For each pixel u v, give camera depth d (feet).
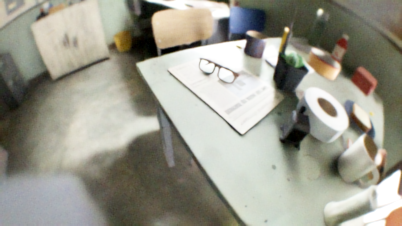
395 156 1.516
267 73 1.620
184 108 1.195
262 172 0.883
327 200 0.722
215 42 3.909
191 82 1.388
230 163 0.921
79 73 5.675
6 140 3.067
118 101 4.615
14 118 3.777
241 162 0.927
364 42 1.778
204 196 2.989
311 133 1.081
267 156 0.957
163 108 1.192
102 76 5.490
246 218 0.704
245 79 1.476
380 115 1.394
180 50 4.829
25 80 4.889
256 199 0.773
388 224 0.521
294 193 0.783
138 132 3.922
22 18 3.038
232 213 0.762
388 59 1.347
